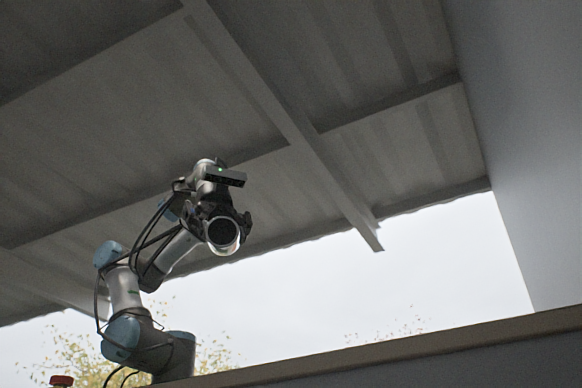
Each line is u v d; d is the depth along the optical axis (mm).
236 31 3974
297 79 4728
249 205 6472
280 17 4192
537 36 873
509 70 1345
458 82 4534
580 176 895
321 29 4239
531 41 938
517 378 404
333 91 4855
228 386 528
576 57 678
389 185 6160
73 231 6906
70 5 4061
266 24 4231
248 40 4086
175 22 4147
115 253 1081
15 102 4631
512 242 5047
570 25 658
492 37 1471
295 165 5772
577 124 793
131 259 1016
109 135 5286
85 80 4724
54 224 6722
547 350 403
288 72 4635
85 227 6928
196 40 4300
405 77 4708
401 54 4506
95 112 5004
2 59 4501
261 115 5090
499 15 1212
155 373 978
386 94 4924
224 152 5586
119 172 5828
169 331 1037
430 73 4728
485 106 2655
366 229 5960
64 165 5711
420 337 451
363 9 4077
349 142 5540
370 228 6322
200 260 7664
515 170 2127
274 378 505
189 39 4290
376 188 6284
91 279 8187
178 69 4619
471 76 2998
